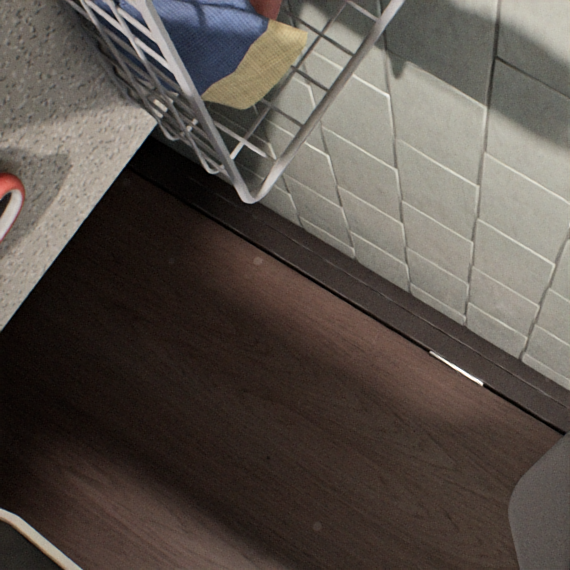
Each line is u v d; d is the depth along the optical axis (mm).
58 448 1753
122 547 1721
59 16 545
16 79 541
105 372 1784
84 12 527
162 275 1825
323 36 697
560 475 94
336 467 1762
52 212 646
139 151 1857
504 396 1796
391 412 1785
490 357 1796
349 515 1745
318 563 1726
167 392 1780
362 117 1157
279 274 1832
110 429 1763
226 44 592
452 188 1198
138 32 559
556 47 782
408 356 1808
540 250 1219
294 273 1834
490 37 826
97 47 582
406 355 1808
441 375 1802
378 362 1804
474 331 1797
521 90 878
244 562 1722
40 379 1777
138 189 1858
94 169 663
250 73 618
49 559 269
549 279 1301
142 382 1782
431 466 1767
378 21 702
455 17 829
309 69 1117
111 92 631
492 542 1743
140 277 1822
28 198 613
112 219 1844
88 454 1752
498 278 1422
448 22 844
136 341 1797
